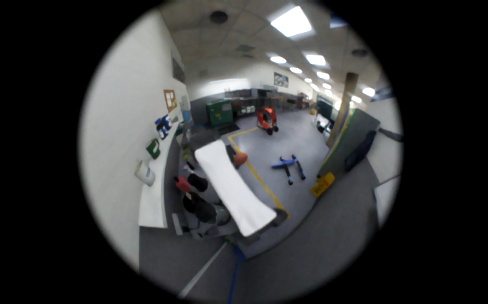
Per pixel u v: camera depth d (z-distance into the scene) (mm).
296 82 3848
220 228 312
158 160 256
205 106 2882
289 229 596
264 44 761
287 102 4509
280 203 1069
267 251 326
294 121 3397
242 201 102
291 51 705
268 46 826
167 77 445
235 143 2346
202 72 1806
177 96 1040
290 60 1335
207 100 2764
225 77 2420
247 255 326
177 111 1058
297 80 3737
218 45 798
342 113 790
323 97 4438
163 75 328
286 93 4227
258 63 2320
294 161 1605
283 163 1620
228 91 2915
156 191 137
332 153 813
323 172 1031
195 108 2707
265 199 1189
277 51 992
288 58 1232
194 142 158
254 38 545
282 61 1716
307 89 4870
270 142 2295
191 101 2434
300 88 4415
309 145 2077
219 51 1183
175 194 409
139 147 170
